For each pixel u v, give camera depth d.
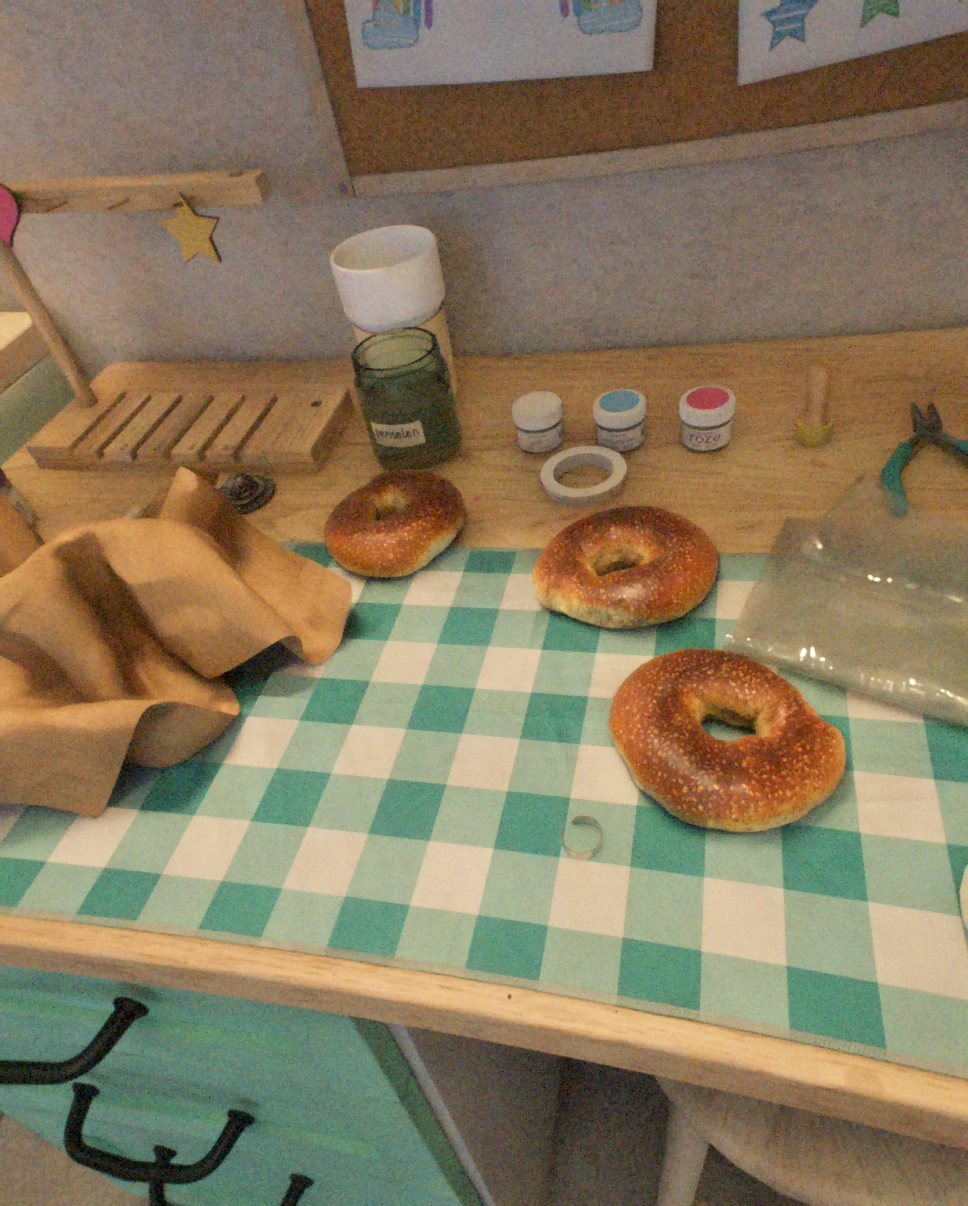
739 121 0.606
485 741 0.448
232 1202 0.889
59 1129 0.800
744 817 0.377
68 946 0.406
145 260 0.793
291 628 0.483
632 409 0.596
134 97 0.698
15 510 0.531
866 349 0.663
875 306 0.679
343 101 0.654
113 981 0.516
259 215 0.738
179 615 0.479
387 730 0.464
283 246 0.752
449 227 0.707
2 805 0.471
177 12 0.651
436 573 0.553
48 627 0.442
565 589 0.494
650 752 0.393
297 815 0.434
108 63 0.687
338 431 0.693
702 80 0.595
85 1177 1.050
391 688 0.486
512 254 0.710
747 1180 0.942
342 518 0.564
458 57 0.612
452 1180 0.651
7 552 0.499
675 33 0.582
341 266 0.661
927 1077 0.316
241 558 0.585
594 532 0.517
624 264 0.696
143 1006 0.507
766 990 0.341
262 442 0.674
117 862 0.432
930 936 0.348
